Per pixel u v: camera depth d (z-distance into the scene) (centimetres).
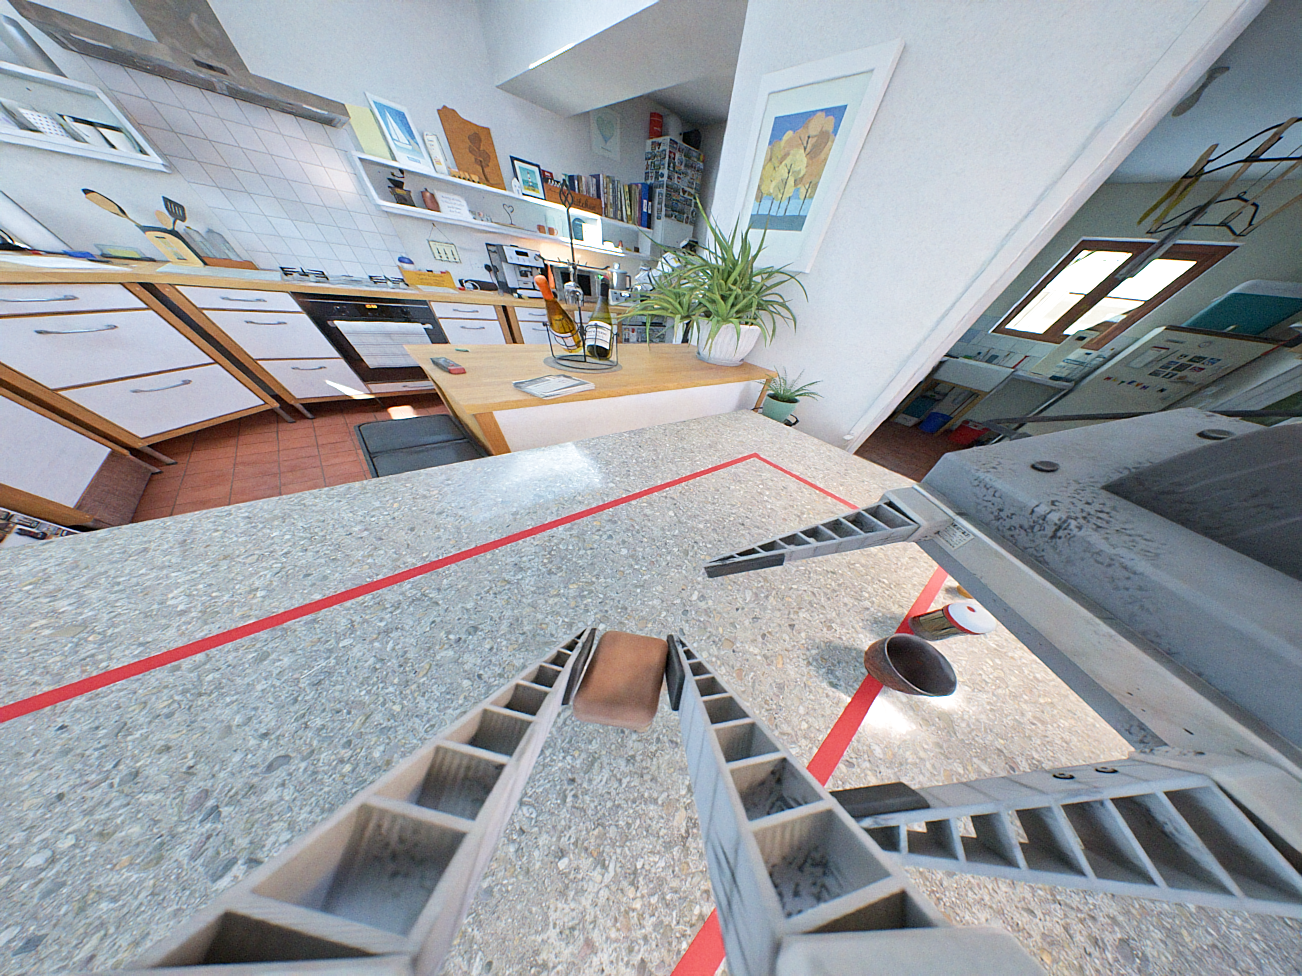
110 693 25.0
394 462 81.9
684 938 19.4
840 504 63.5
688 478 63.6
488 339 214.4
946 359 300.8
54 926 17.0
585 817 23.0
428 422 101.4
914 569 50.4
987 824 5.8
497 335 215.9
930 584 48.1
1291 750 5.3
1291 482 6.0
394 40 145.1
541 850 21.4
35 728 22.8
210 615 30.6
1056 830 5.4
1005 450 10.0
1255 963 21.7
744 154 103.8
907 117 75.7
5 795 20.2
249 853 19.7
